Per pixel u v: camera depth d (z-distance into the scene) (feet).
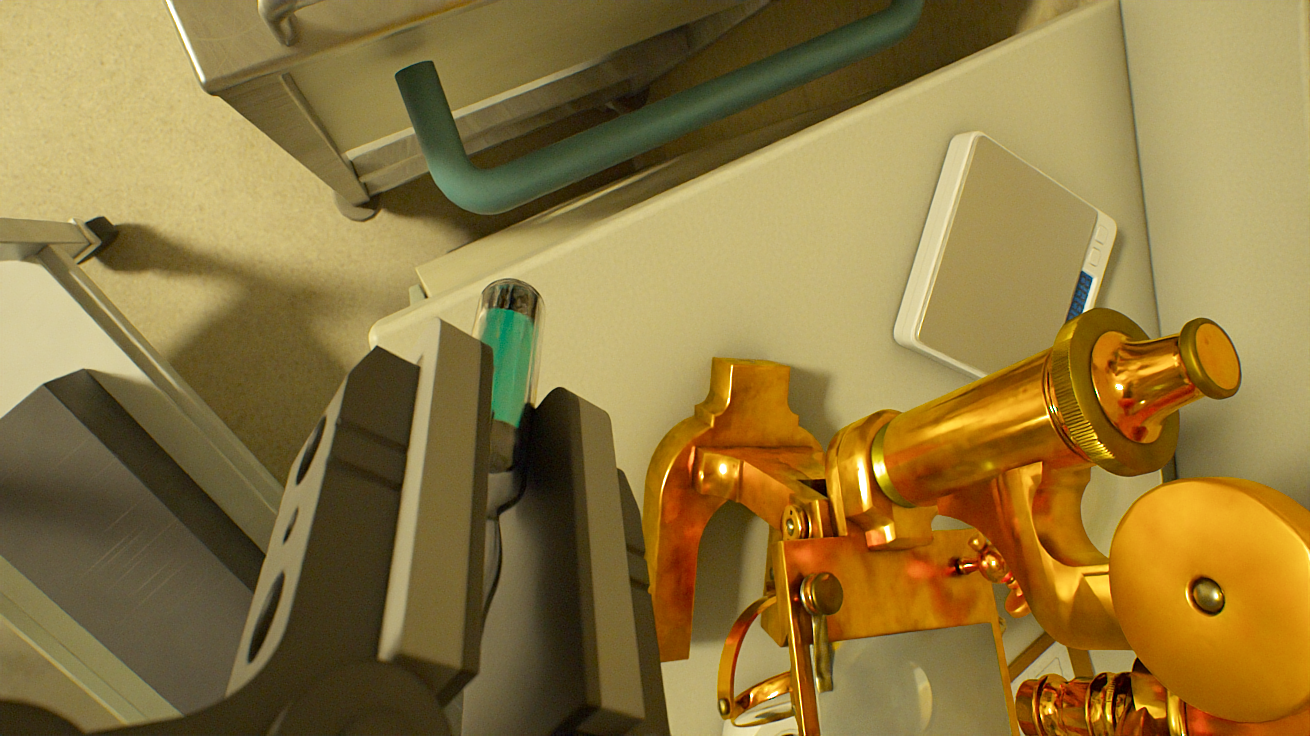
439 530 0.191
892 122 1.183
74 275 2.651
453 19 1.034
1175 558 0.386
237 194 3.375
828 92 2.309
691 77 3.163
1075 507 0.595
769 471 0.952
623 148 1.196
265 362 3.514
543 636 0.222
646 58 2.625
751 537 1.193
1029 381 0.567
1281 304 1.251
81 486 2.430
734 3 2.059
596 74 2.567
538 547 0.246
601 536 0.236
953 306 1.203
